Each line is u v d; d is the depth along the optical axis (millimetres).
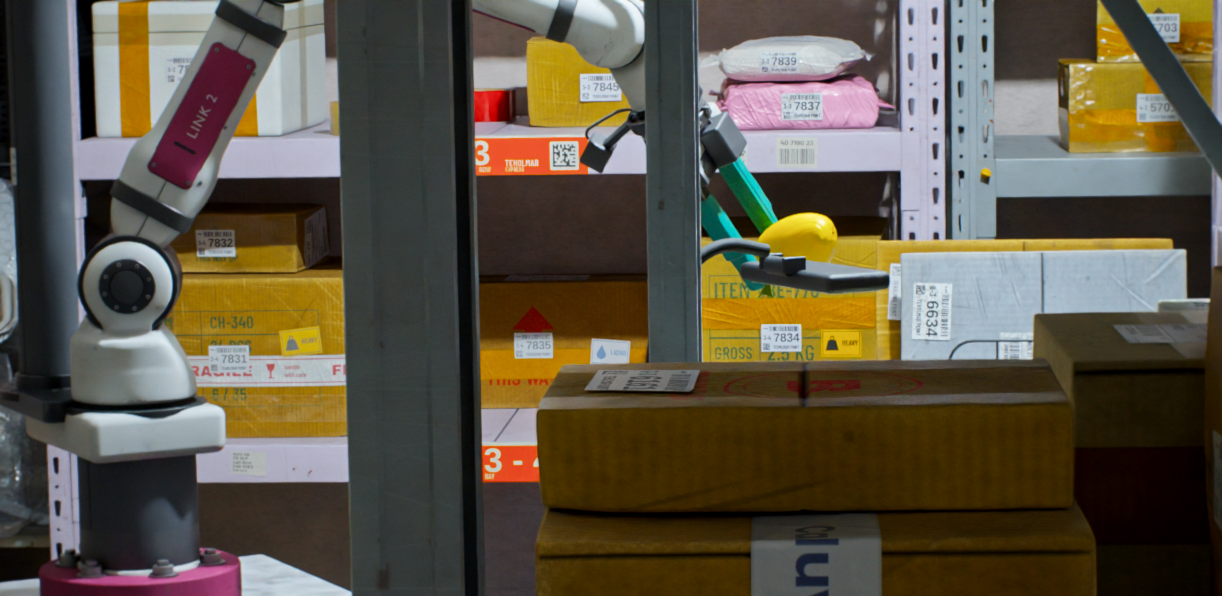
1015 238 5415
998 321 3601
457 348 976
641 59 2884
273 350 5048
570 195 5458
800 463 1222
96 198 5514
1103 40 4964
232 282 5040
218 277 5072
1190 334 1662
